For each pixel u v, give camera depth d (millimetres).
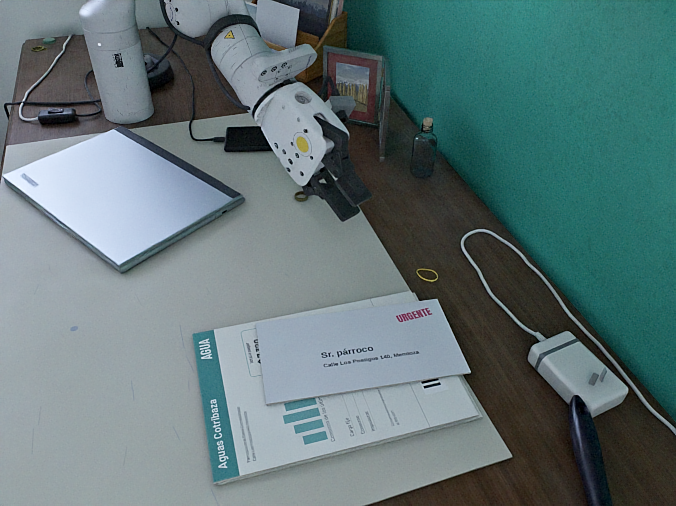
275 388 652
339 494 570
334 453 600
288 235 869
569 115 753
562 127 770
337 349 696
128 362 685
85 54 1358
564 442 622
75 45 1396
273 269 812
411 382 665
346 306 754
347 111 801
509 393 668
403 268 825
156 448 603
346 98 791
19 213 895
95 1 1012
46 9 1492
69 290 773
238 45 745
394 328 723
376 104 1092
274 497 567
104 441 608
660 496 579
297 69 736
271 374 666
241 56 742
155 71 1237
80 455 595
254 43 750
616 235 714
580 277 794
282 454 595
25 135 1076
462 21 955
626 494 580
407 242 868
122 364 683
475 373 689
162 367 681
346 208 750
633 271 699
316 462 595
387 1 1218
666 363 677
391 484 579
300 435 612
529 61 809
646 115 635
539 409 653
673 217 627
